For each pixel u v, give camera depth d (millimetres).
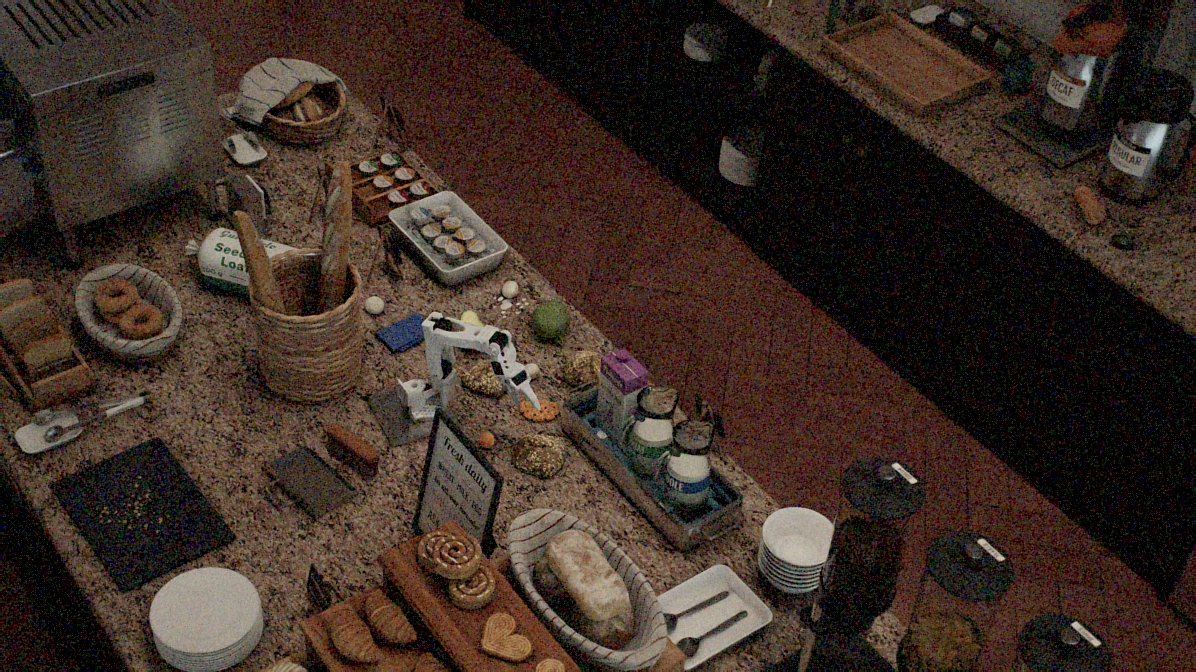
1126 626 4319
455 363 3581
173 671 2910
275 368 3399
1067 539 4544
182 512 3184
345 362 3423
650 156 5830
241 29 6294
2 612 4100
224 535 3147
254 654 2950
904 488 2623
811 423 4831
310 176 4071
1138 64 4326
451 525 2964
